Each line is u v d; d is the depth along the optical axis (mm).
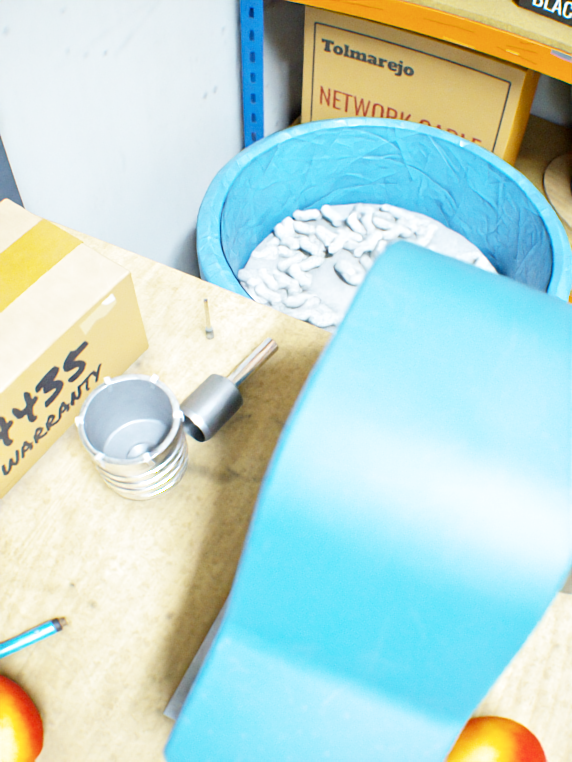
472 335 245
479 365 239
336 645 246
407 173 855
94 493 443
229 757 251
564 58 662
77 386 454
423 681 238
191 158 938
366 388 235
